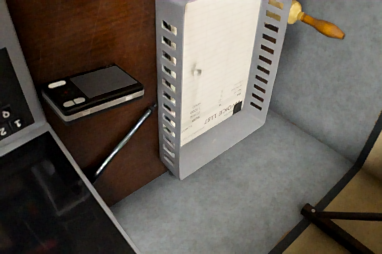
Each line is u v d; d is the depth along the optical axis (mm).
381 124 683
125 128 565
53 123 458
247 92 768
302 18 622
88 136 517
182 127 653
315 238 632
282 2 597
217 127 757
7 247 342
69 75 436
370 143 723
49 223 366
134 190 679
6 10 321
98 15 418
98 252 362
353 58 670
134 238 620
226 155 785
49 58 402
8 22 329
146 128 603
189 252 604
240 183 726
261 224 653
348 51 672
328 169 763
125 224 641
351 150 771
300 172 754
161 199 688
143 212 663
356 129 737
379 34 606
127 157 609
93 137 525
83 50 430
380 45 614
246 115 792
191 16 512
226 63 641
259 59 702
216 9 541
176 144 591
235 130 754
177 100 527
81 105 386
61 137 480
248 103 782
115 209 665
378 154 719
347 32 655
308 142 826
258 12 624
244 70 698
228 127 759
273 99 893
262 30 659
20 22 353
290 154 794
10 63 354
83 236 367
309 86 787
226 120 773
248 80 747
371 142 720
